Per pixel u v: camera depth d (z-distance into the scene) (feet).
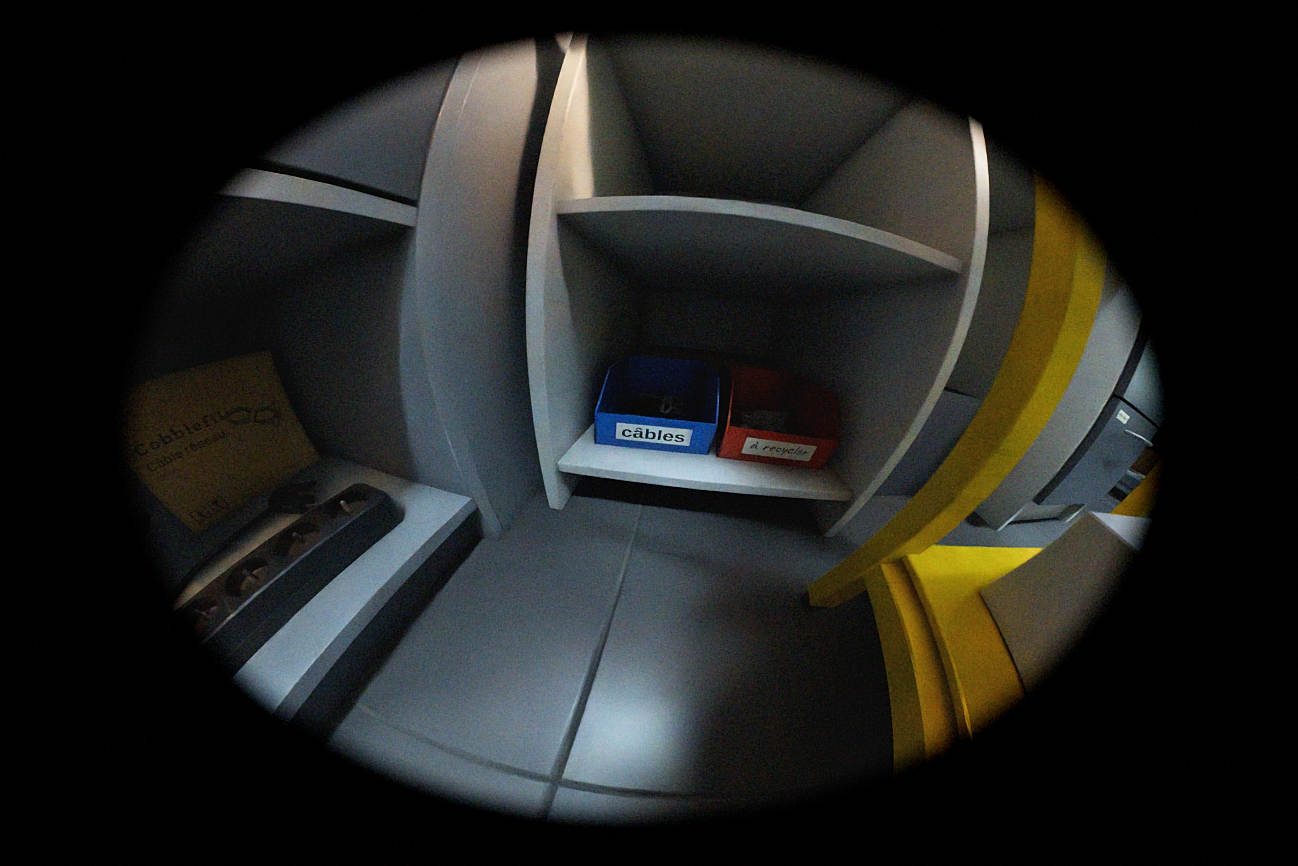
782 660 0.497
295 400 0.717
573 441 1.173
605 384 1.165
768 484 0.962
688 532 1.071
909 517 0.437
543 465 1.006
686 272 1.298
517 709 0.331
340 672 0.238
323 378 0.607
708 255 0.903
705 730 0.301
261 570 0.253
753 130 0.607
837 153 0.628
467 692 0.347
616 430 1.134
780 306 1.939
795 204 1.381
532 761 0.188
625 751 0.243
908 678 0.187
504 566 0.814
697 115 0.547
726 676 0.465
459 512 0.713
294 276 0.391
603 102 0.360
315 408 0.708
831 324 1.236
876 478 0.812
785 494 0.953
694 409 1.720
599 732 0.295
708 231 0.627
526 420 1.050
